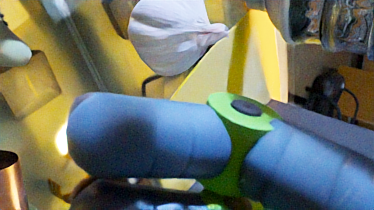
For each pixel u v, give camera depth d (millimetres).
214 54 277
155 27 172
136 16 177
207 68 275
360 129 345
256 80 356
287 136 58
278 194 56
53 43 663
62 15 657
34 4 611
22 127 664
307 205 54
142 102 55
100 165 51
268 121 61
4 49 267
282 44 412
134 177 55
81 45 706
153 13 170
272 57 372
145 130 52
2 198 140
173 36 173
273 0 254
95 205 54
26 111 625
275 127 59
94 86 775
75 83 731
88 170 53
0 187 138
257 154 57
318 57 3835
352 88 4043
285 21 247
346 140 334
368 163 55
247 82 341
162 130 53
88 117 51
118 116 51
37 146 703
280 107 385
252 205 66
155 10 170
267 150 57
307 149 56
